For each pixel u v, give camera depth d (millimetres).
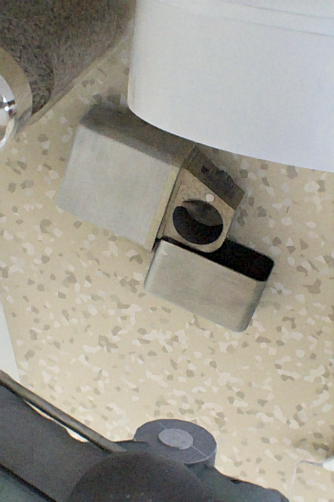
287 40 246
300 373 441
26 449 198
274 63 248
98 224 415
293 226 410
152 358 460
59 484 194
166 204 401
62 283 455
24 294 464
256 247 419
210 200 396
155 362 461
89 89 407
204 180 396
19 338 477
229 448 472
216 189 397
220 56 255
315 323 428
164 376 463
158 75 272
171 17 265
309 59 245
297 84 247
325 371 437
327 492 468
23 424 201
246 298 411
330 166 249
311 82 246
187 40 261
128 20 389
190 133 265
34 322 470
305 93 247
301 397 447
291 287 423
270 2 244
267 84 250
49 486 193
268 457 468
